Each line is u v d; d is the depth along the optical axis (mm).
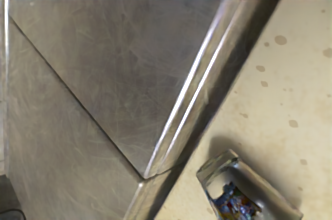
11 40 403
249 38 160
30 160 433
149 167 186
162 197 255
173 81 153
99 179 247
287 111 146
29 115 393
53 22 269
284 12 138
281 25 141
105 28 197
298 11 133
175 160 210
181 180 222
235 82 168
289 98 144
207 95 171
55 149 328
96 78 220
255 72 156
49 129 333
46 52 298
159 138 171
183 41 142
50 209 392
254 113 161
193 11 133
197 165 205
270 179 160
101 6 197
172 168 225
